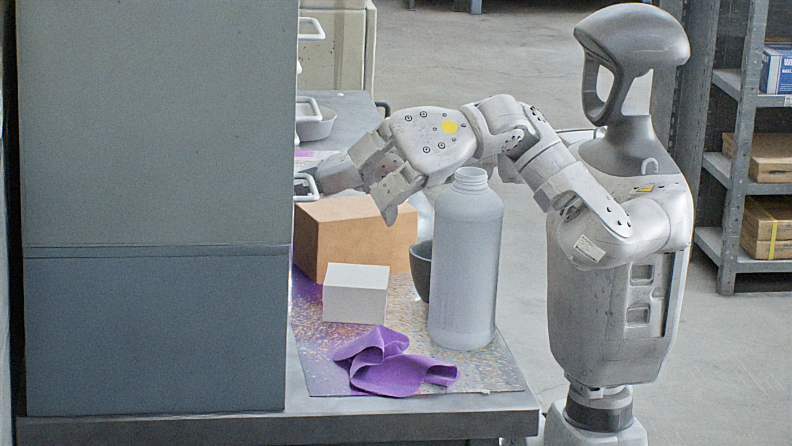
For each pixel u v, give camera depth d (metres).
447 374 1.994
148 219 1.792
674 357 4.341
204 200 1.795
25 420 1.838
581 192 1.799
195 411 1.876
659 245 1.904
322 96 3.174
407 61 7.200
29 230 1.774
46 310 1.807
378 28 7.771
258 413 1.883
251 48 1.748
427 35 7.686
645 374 2.145
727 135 4.906
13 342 1.900
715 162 4.852
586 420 2.190
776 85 4.598
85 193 1.770
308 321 2.136
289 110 1.777
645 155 2.068
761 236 4.749
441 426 1.923
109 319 1.822
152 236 1.799
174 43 1.733
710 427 3.960
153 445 1.870
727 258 4.739
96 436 1.855
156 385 1.858
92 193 1.772
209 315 1.840
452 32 7.771
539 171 1.818
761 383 4.214
